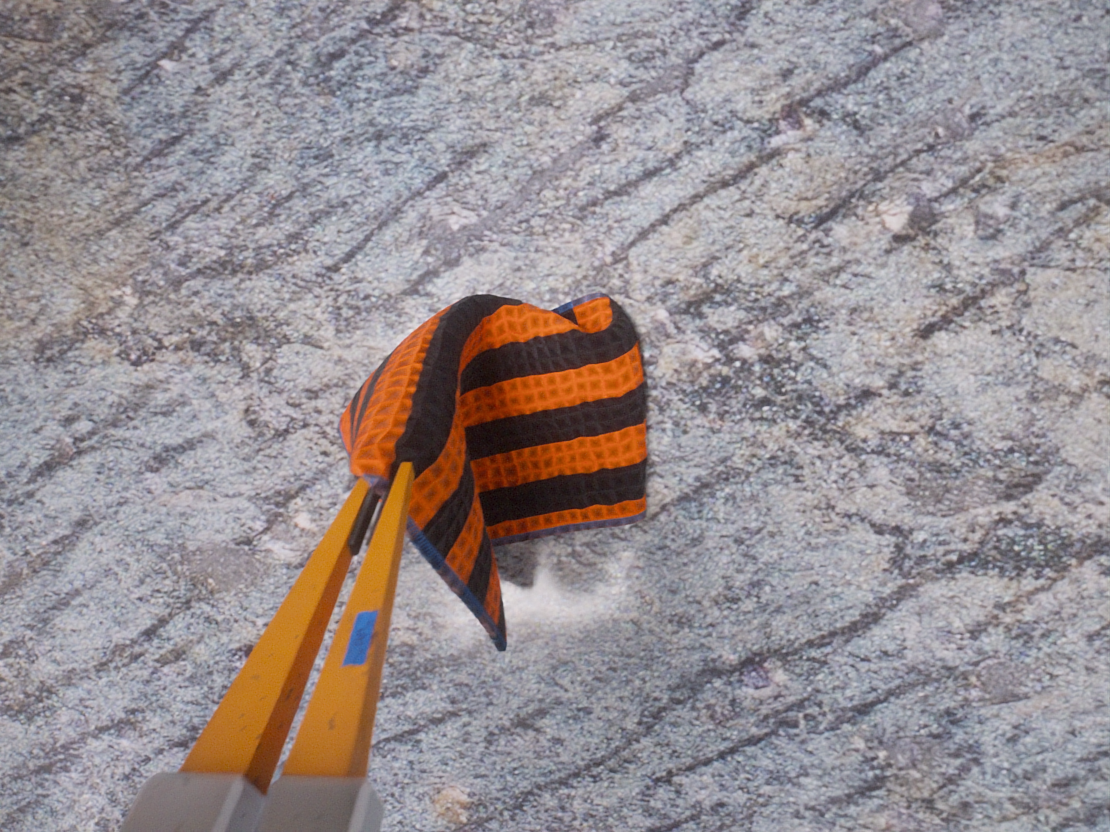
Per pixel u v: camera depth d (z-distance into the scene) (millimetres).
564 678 307
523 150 293
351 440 253
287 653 128
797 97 279
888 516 286
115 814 339
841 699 293
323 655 320
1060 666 282
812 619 292
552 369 277
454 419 215
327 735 114
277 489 317
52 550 333
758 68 280
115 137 315
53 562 333
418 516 199
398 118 299
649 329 292
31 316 326
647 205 289
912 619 288
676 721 302
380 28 297
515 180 295
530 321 278
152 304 318
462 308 259
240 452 318
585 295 289
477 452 297
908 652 289
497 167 295
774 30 278
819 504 289
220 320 315
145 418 322
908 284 279
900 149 276
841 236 281
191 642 327
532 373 283
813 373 286
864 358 283
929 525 284
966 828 291
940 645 287
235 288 313
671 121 285
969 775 289
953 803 291
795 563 292
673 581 298
